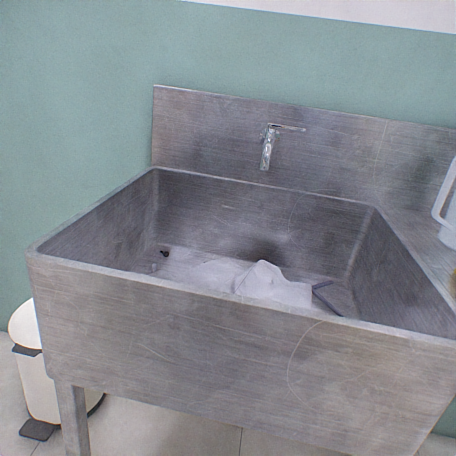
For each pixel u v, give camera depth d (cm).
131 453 93.7
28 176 94.6
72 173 91.7
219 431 102.7
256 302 37.9
